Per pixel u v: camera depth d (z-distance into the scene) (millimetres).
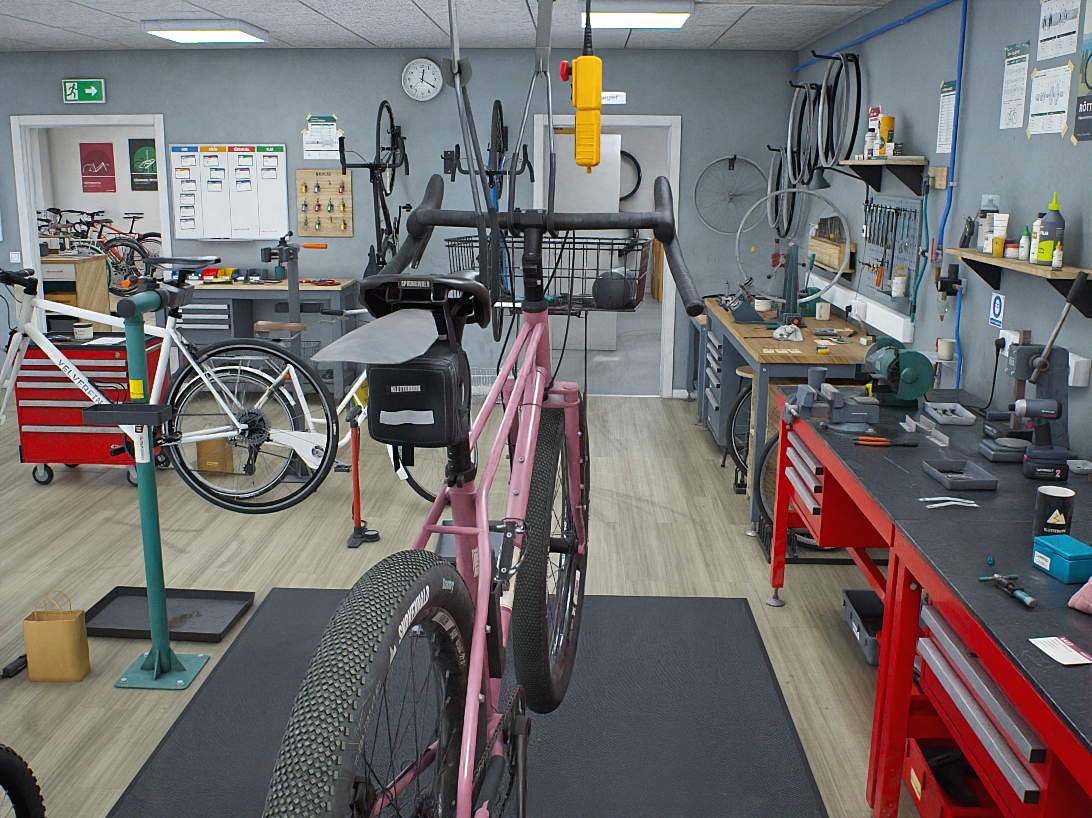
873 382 3742
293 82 7729
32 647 3557
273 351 3804
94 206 14968
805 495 3728
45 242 9725
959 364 4178
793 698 3542
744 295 5775
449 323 1177
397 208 7913
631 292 1977
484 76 7673
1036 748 1822
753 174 7764
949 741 3175
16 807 2136
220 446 5992
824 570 4682
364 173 7862
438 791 1468
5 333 8239
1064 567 2171
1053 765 1795
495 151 7115
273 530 5135
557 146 9811
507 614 1702
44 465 5790
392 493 5736
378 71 7691
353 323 8046
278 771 891
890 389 3746
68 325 9399
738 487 5876
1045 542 2231
